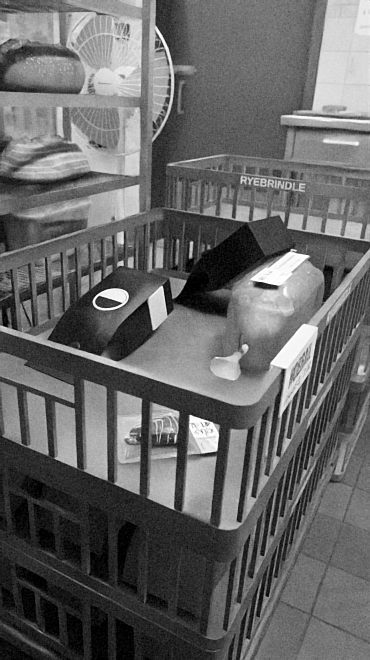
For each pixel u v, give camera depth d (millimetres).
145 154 1315
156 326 1000
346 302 882
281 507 819
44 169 1134
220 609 693
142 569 649
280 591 955
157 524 606
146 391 540
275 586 932
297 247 1287
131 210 3654
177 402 525
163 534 607
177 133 3516
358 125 2335
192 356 965
